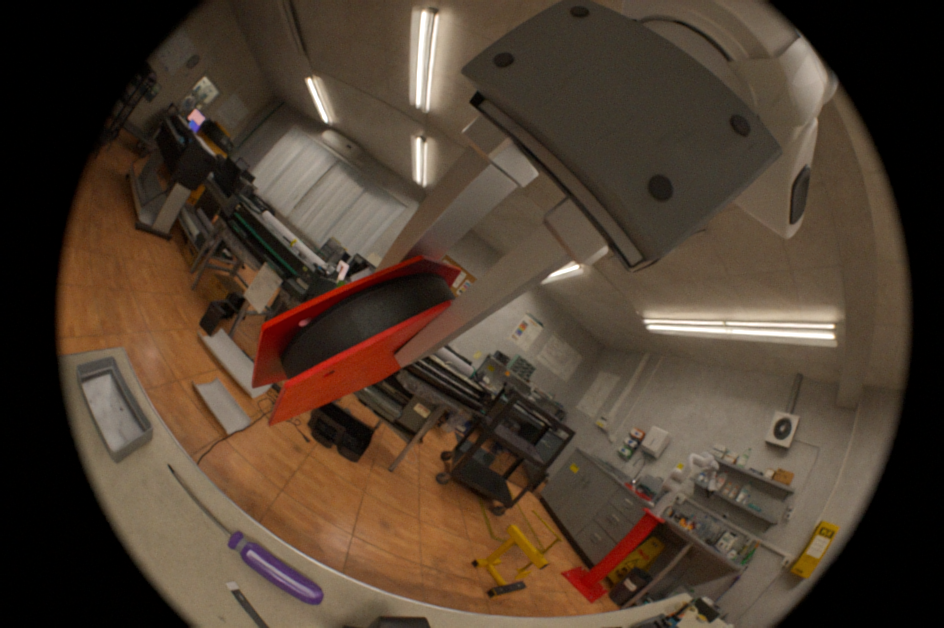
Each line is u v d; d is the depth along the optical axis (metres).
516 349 4.712
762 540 0.695
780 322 1.217
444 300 0.110
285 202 3.708
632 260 0.068
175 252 1.252
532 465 3.094
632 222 0.051
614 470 2.719
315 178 3.828
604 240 0.065
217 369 1.064
